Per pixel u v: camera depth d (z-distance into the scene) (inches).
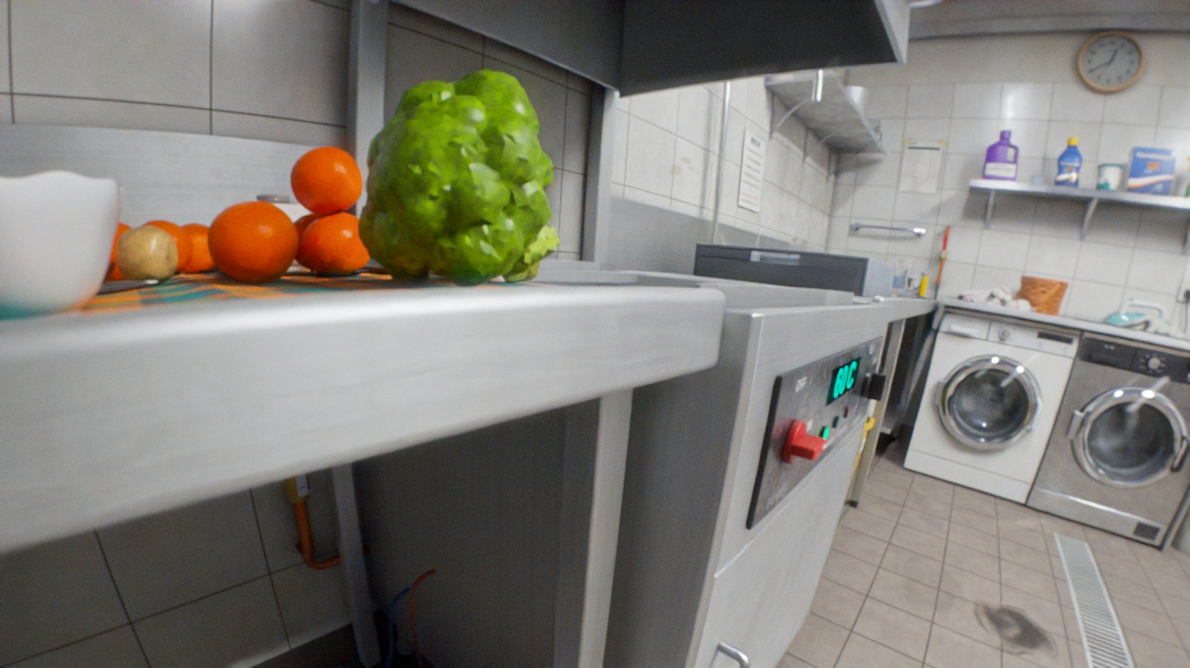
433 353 6.56
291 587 33.93
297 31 24.38
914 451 86.94
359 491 36.15
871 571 56.33
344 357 5.62
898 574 55.64
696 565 15.61
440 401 6.86
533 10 33.26
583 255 48.19
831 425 23.44
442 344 6.63
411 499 29.60
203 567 28.59
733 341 13.27
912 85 88.55
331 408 5.65
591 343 9.03
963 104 82.85
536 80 38.45
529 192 10.79
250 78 23.48
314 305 5.28
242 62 22.86
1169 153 56.85
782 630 31.63
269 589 32.58
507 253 11.11
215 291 9.35
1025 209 79.97
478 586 25.96
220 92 22.59
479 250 10.71
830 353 20.51
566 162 43.65
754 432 15.10
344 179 15.36
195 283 11.94
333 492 32.10
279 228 12.25
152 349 4.03
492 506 23.26
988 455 77.43
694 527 15.39
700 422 14.52
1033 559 57.92
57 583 21.83
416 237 10.56
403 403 6.41
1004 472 75.84
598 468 14.00
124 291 10.91
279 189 26.31
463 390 7.12
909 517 70.15
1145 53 58.42
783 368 15.77
